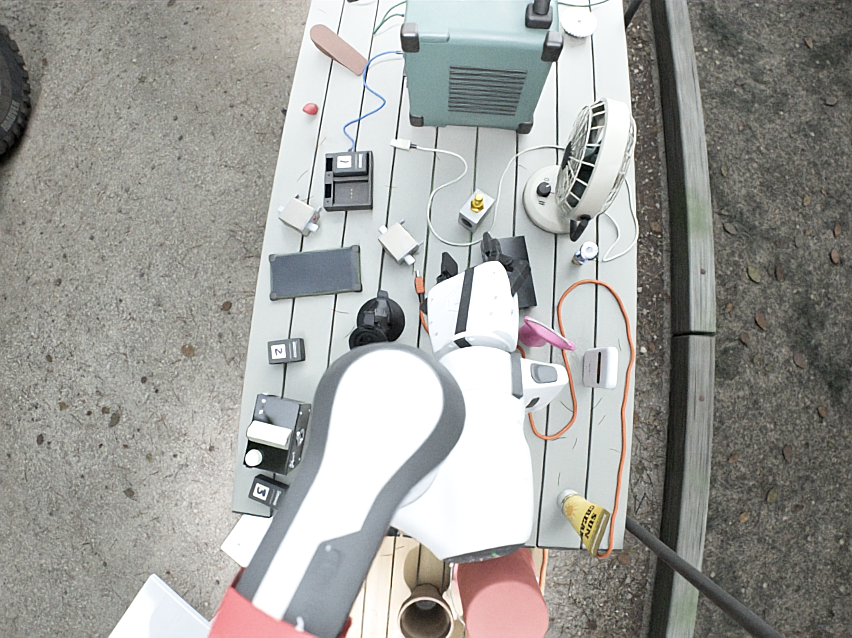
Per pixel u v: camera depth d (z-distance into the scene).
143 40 1.582
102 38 1.599
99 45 1.594
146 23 1.596
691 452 1.167
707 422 1.177
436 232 0.654
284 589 0.181
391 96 0.692
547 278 0.637
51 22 1.635
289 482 0.611
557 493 0.593
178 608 0.580
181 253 1.430
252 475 0.614
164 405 1.357
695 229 1.253
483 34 0.466
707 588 0.382
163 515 1.305
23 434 1.363
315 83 0.702
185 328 1.391
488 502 0.281
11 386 1.391
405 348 0.259
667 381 1.300
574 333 0.624
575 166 0.508
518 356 0.370
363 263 0.652
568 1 0.709
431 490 0.305
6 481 1.340
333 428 0.224
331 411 0.230
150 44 1.576
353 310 0.642
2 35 1.373
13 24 1.648
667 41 1.382
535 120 0.675
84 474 1.334
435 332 0.432
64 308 1.424
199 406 1.351
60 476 1.336
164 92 1.534
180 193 1.464
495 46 0.476
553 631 1.206
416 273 0.636
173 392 1.359
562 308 0.630
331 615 0.179
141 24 1.597
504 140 0.672
